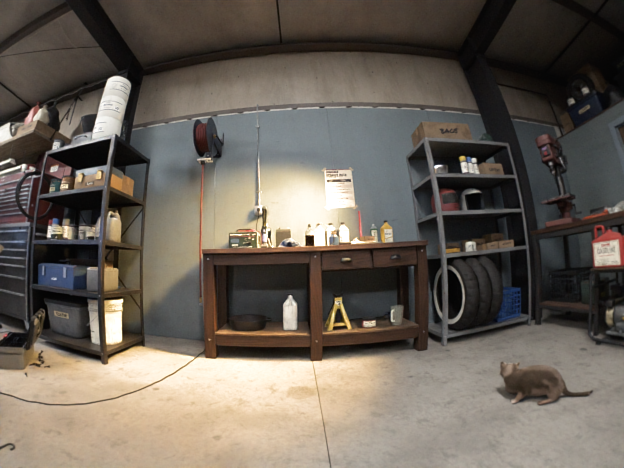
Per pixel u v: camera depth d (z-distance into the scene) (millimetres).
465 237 2222
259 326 2008
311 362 1777
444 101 2604
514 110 2448
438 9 2099
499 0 1512
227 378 1522
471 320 1575
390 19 2398
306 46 2859
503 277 2073
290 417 1033
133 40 2748
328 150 2575
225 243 2550
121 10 2258
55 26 2208
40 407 819
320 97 2819
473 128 2390
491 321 1731
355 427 887
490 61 2486
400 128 2512
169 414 1026
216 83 3035
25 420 681
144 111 3119
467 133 2014
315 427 930
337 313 1977
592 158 1600
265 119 2729
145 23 2508
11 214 2029
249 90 2951
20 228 1946
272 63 2989
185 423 962
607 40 1197
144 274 2610
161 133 2884
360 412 1007
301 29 2729
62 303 1787
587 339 863
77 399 996
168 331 2470
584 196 1797
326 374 1528
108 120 1946
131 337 2026
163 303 2528
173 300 2520
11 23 1908
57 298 1929
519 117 2313
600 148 1450
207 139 2313
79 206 2383
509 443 480
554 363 829
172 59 3208
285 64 2962
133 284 2608
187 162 2762
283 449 787
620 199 1236
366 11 2344
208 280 2013
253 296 2426
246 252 1981
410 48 2659
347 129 2587
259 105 2907
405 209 2367
